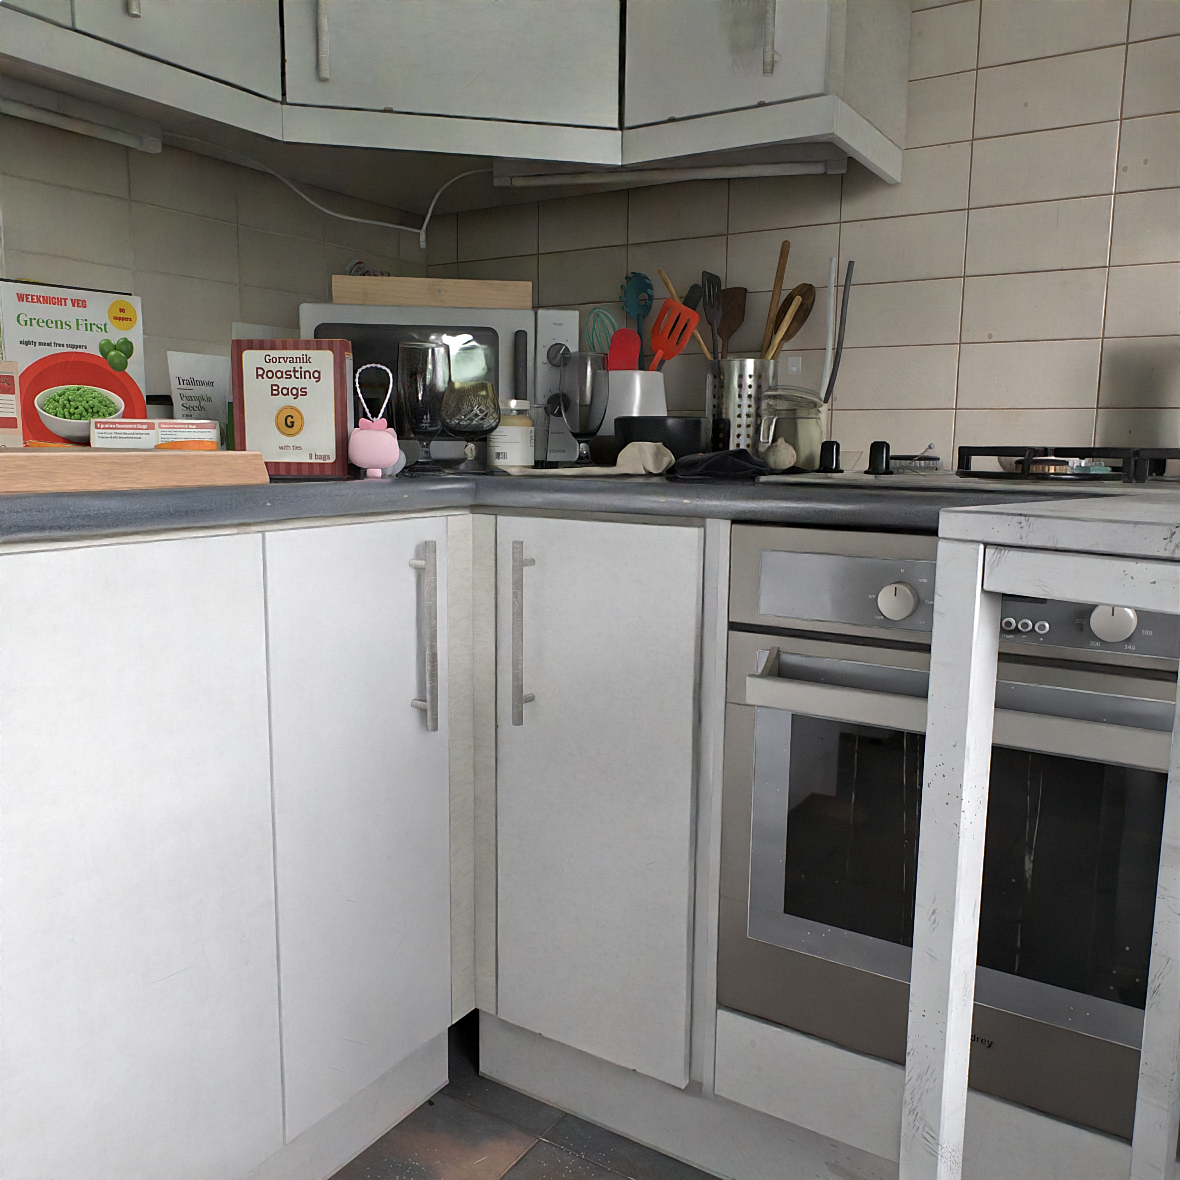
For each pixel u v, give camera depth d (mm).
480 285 1669
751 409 1669
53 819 917
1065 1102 1052
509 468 1362
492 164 1709
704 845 1267
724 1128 1340
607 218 1899
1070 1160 1059
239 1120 1130
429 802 1357
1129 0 1424
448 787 1388
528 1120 1464
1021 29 1498
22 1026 910
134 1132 1017
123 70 1213
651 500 1209
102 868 962
